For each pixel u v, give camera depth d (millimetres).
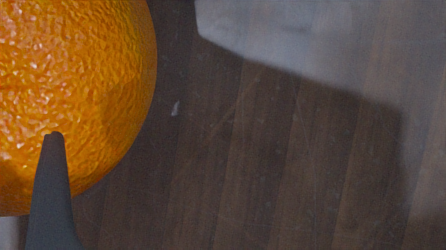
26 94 221
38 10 216
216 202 268
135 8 230
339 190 260
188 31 257
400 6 244
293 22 251
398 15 245
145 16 235
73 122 223
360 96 252
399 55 248
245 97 258
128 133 233
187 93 261
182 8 256
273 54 254
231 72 257
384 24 246
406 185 256
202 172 266
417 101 250
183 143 265
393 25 246
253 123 260
